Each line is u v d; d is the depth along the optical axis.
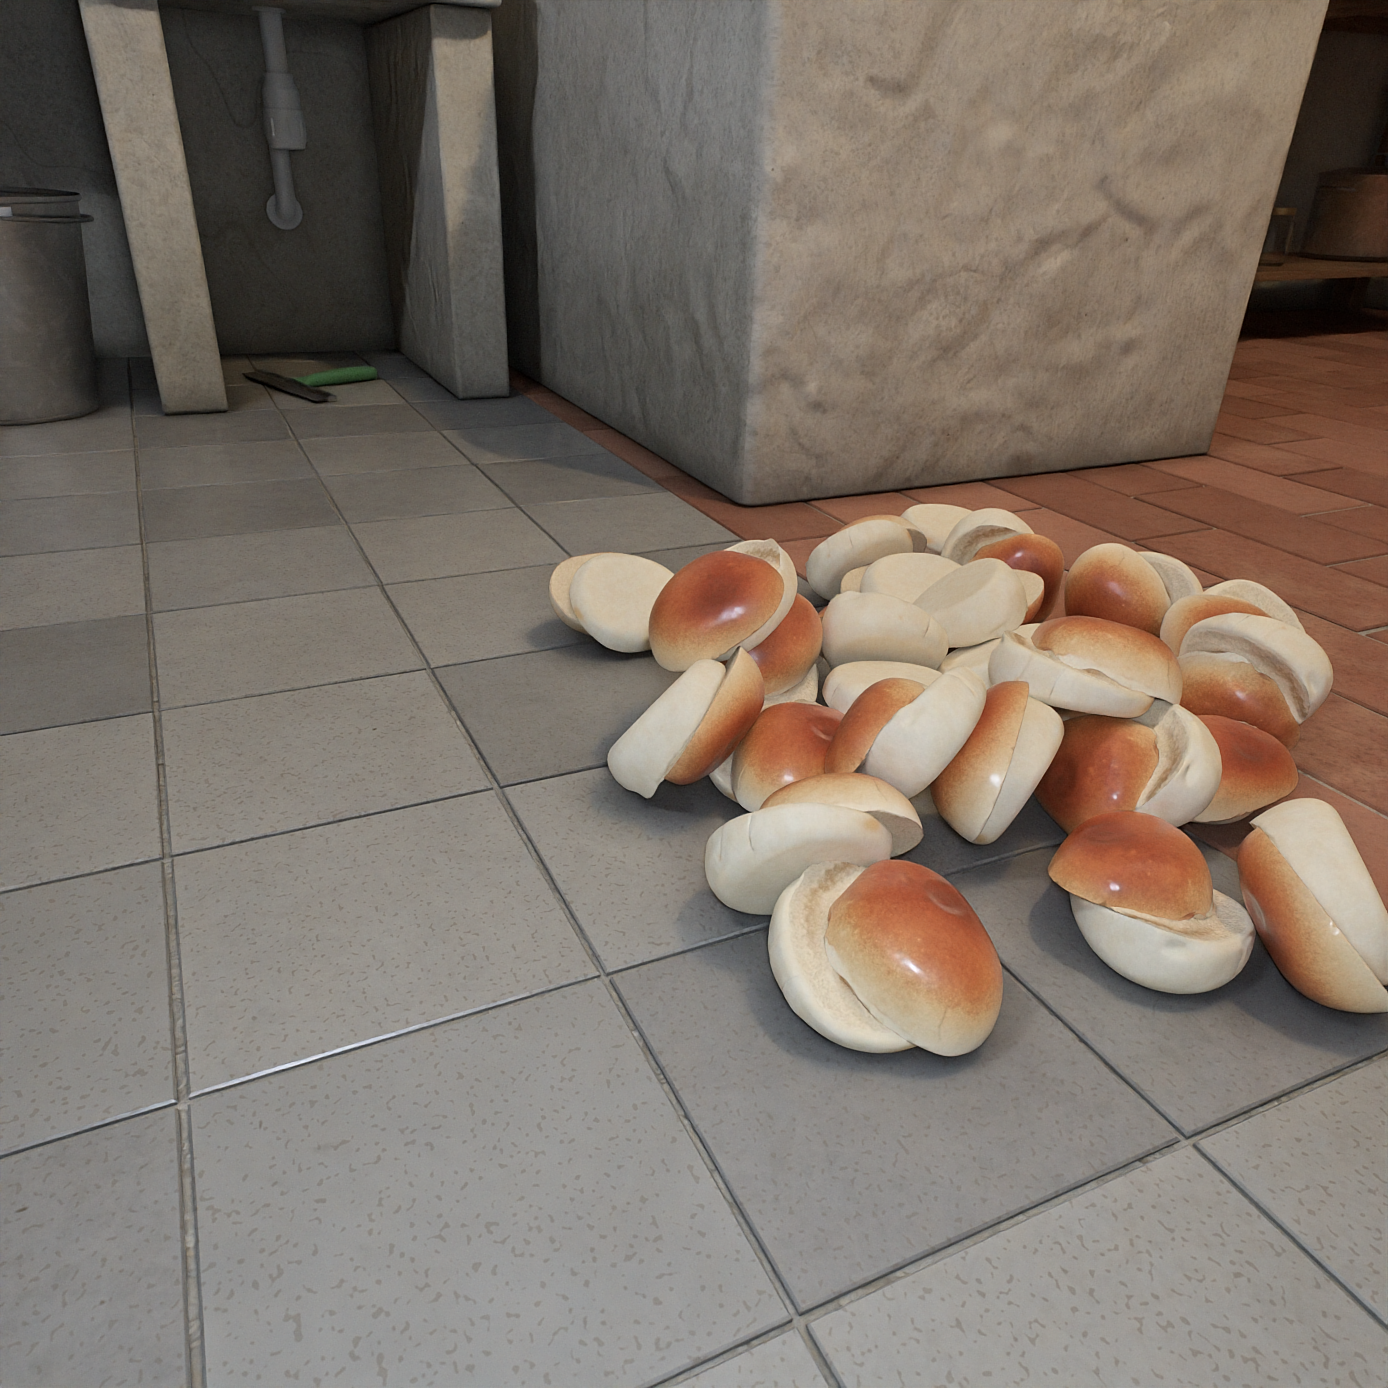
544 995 0.550
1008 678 0.686
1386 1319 0.412
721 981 0.560
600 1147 0.465
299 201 2.012
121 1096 0.483
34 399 1.519
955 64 1.179
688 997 0.548
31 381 1.507
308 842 0.657
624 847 0.663
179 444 1.471
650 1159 0.460
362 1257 0.417
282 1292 0.404
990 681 0.767
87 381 1.582
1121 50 1.261
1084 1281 0.419
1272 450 1.653
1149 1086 0.507
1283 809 0.587
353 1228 0.428
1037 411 1.436
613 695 0.847
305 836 0.663
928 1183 0.455
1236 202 1.432
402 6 1.607
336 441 1.518
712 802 0.712
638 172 1.404
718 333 1.279
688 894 0.623
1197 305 1.479
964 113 1.208
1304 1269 0.428
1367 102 3.041
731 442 1.295
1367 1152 0.480
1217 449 1.649
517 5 1.699
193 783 0.712
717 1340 0.393
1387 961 0.536
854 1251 0.426
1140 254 1.399
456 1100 0.485
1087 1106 0.496
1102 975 0.574
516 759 0.753
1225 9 1.299
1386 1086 0.514
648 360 1.476
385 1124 0.472
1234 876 0.659
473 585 1.047
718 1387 0.379
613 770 0.695
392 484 1.341
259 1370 0.380
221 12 1.840
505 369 1.794
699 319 1.317
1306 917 0.533
